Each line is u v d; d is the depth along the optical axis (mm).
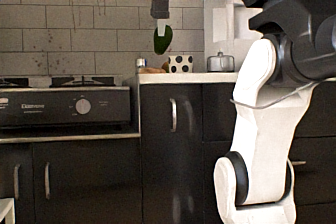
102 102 1230
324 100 1327
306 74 775
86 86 1310
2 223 1151
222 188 1017
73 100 1214
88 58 1731
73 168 1182
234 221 986
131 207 1221
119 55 1755
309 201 1335
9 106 1178
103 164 1198
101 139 1194
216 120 1259
